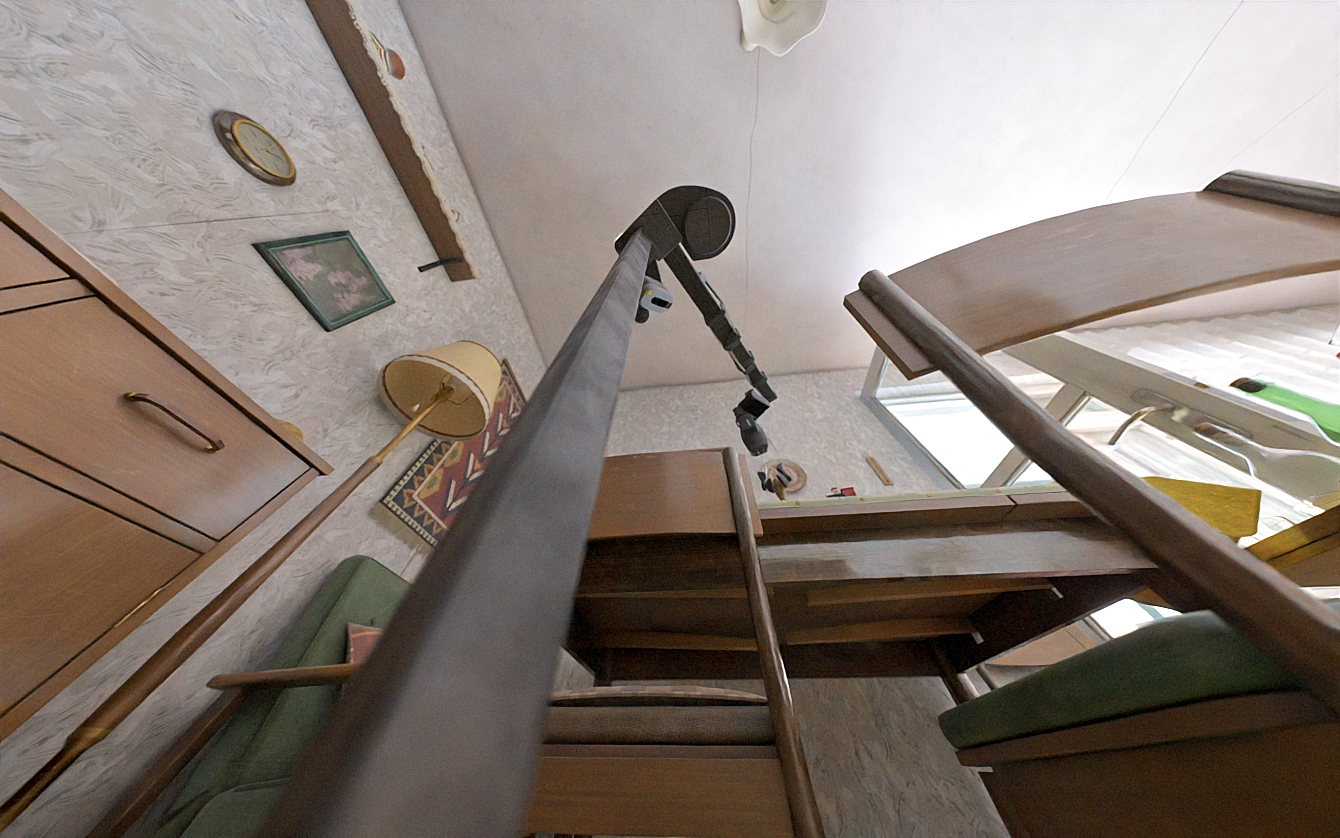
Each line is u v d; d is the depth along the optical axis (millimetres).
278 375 823
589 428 141
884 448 1740
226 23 780
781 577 504
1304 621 125
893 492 1511
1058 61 1401
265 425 506
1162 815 183
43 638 325
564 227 1843
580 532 107
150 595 390
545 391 143
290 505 825
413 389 1164
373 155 1146
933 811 777
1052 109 1499
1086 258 282
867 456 1700
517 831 59
